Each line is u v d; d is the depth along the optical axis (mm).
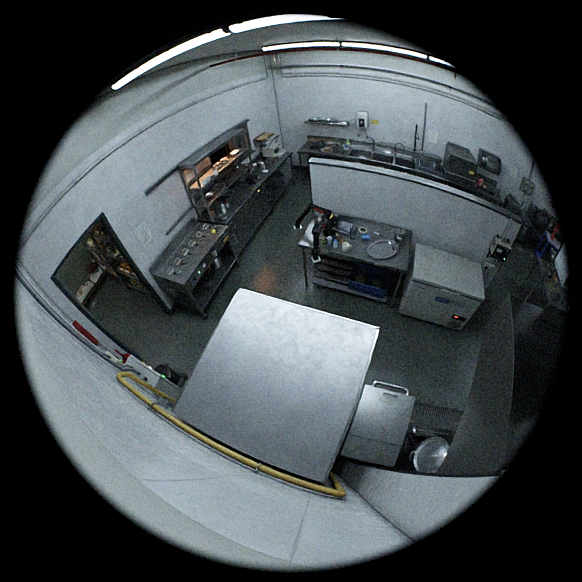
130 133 2031
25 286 621
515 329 726
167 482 245
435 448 1698
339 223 3328
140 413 625
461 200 2307
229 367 1142
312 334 1202
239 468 630
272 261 4224
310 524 292
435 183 2397
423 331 3203
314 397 1025
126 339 3611
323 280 3763
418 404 2665
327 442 902
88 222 1989
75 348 777
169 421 790
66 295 1898
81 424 219
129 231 2623
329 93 4065
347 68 3390
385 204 2882
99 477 132
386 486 550
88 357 877
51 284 1669
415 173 4200
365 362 1090
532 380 579
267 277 4037
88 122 1396
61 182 1444
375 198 2878
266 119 4570
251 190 4067
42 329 478
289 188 5516
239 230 4042
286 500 433
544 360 603
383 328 3317
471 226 2483
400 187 2599
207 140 3331
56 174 1335
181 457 429
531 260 3652
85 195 1824
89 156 1654
